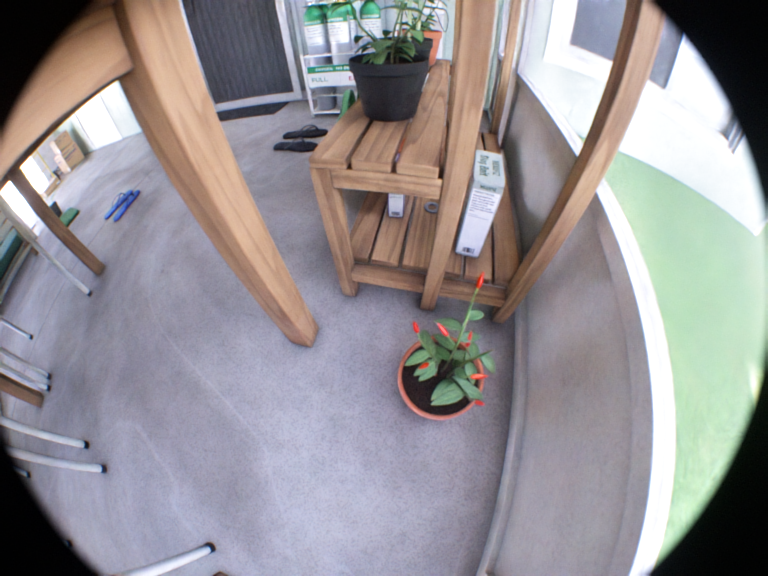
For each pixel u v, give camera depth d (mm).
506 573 270
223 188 271
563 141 444
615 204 302
